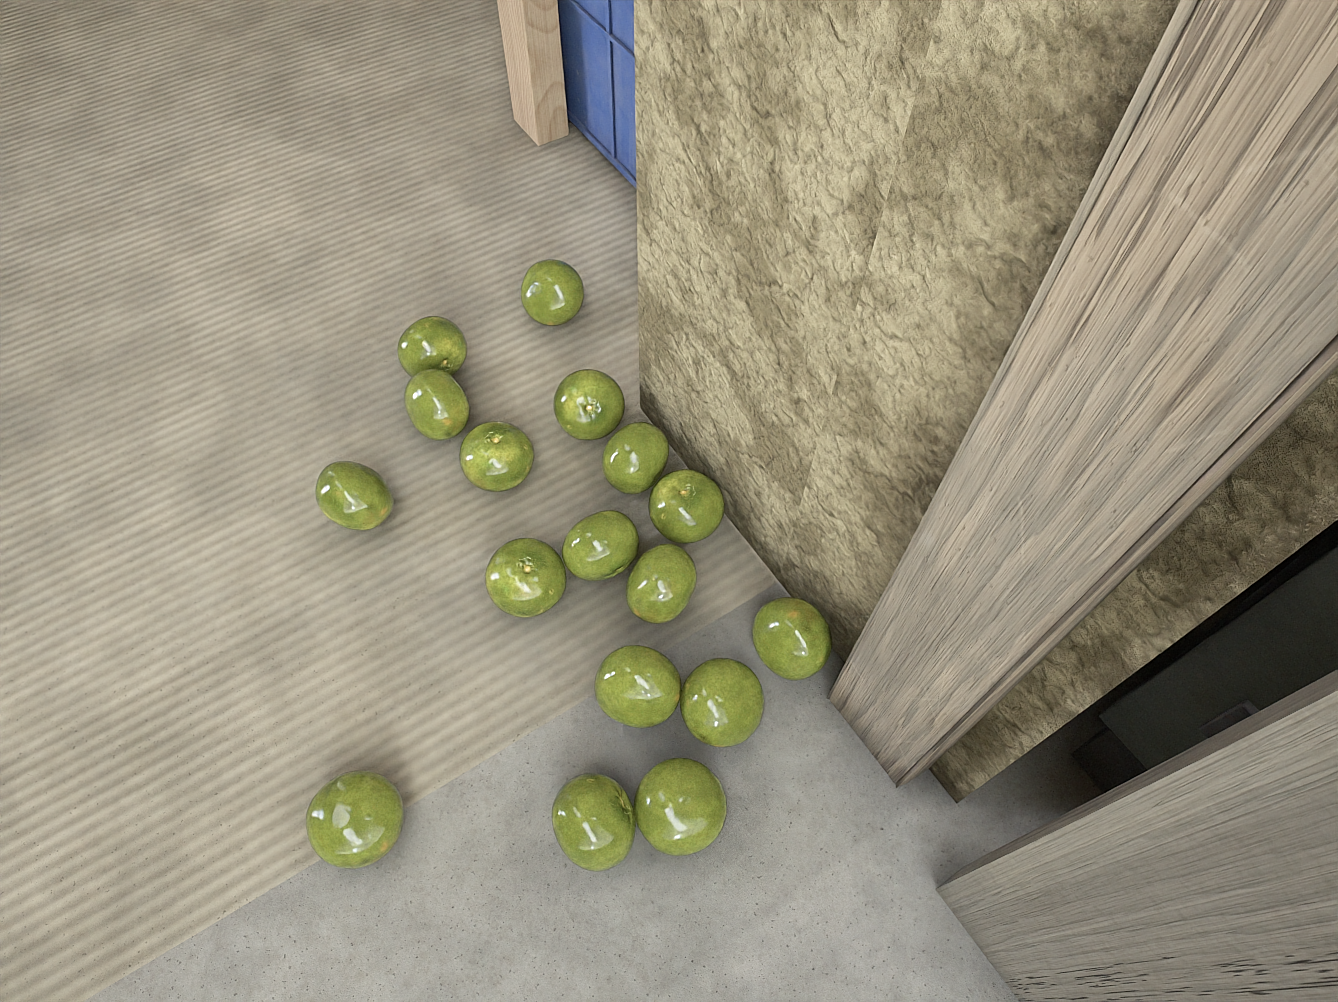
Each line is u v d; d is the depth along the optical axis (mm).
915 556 416
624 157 881
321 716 593
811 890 540
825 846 554
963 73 290
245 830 551
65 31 1045
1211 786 272
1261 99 191
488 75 1003
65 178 893
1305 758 234
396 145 929
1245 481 271
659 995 507
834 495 513
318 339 777
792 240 426
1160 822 303
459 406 681
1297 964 275
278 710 594
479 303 804
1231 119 198
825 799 570
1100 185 237
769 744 589
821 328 441
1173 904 319
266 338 776
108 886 530
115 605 633
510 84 916
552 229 860
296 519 676
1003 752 483
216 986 503
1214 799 274
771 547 635
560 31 869
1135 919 347
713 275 514
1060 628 349
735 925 528
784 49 363
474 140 935
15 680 600
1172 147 214
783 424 527
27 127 940
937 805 569
